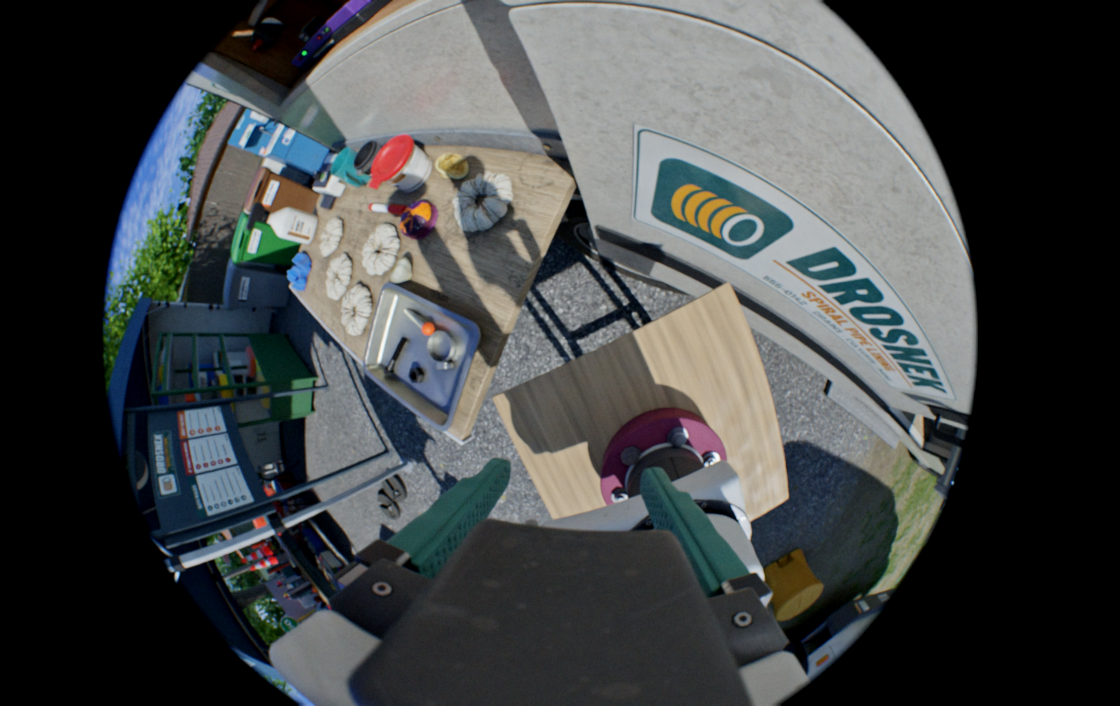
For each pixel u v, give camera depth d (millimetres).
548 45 119
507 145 383
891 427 400
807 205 136
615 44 101
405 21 117
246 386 1172
